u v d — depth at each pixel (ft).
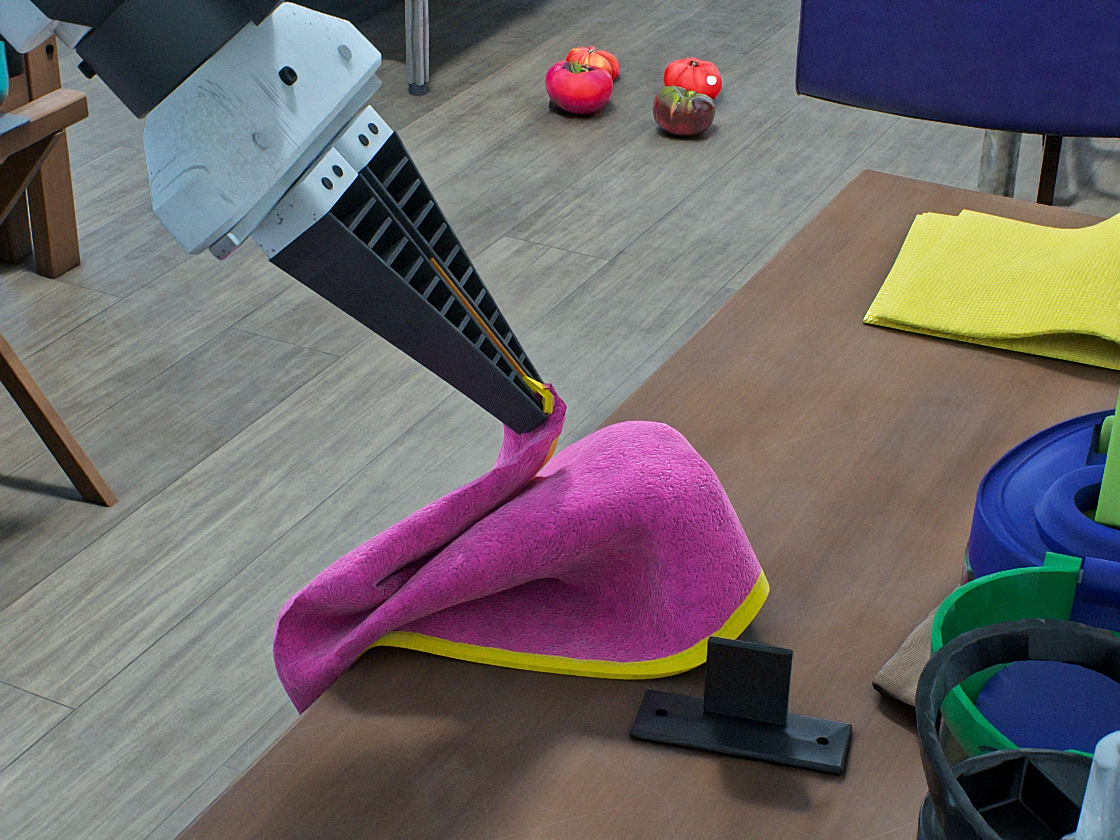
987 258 3.098
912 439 2.659
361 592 2.188
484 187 10.508
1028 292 2.946
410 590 2.182
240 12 2.043
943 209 3.319
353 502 7.803
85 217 10.075
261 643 6.993
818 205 10.393
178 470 7.983
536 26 12.764
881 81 7.987
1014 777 1.057
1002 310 2.924
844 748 2.081
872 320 2.947
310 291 9.400
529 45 12.448
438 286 2.188
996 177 8.648
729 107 11.591
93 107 11.385
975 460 2.615
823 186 10.612
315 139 2.170
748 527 2.464
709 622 2.182
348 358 8.831
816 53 7.989
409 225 2.182
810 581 2.365
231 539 7.559
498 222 10.125
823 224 3.257
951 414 2.720
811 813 2.007
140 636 7.014
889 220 3.276
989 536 1.524
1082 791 1.028
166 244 9.817
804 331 2.925
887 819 2.002
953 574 2.384
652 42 12.544
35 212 9.319
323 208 2.061
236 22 2.039
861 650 2.248
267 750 2.076
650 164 10.825
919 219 3.257
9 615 7.107
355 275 2.113
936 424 2.695
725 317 2.959
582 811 2.003
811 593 2.343
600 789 2.033
